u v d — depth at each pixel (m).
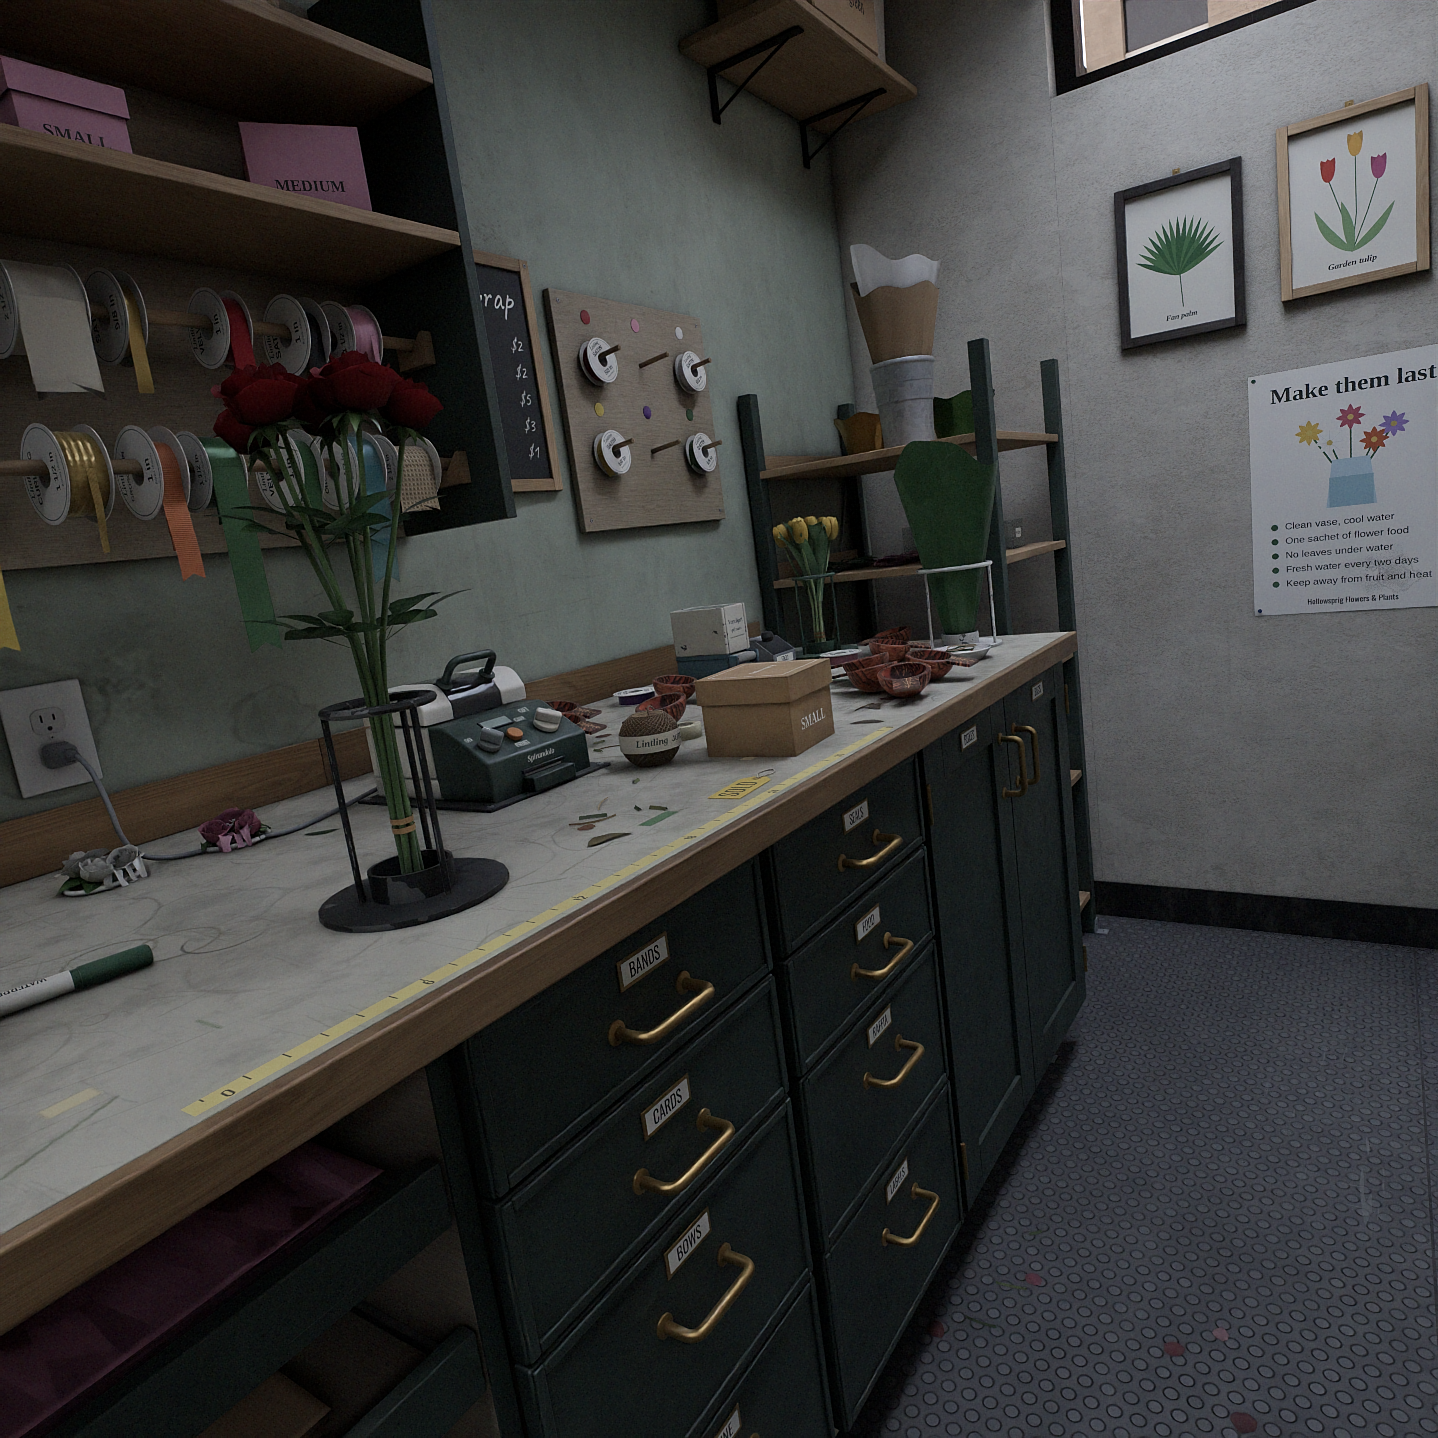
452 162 1.279
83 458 0.956
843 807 1.155
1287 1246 1.466
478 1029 0.649
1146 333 2.328
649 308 1.977
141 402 1.169
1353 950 2.324
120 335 1.026
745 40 2.082
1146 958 2.424
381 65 1.193
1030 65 2.347
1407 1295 1.352
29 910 0.951
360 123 1.333
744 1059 0.973
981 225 2.490
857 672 1.494
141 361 1.034
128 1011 0.669
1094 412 2.438
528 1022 0.729
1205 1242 1.496
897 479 1.845
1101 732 2.604
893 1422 1.267
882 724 1.282
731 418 2.254
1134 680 2.527
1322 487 2.204
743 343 2.299
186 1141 0.493
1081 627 2.572
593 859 0.869
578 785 1.168
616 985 0.813
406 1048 0.601
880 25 2.370
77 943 0.830
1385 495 2.143
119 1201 0.464
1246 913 2.495
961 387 2.609
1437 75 1.945
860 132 2.609
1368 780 2.282
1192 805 2.515
